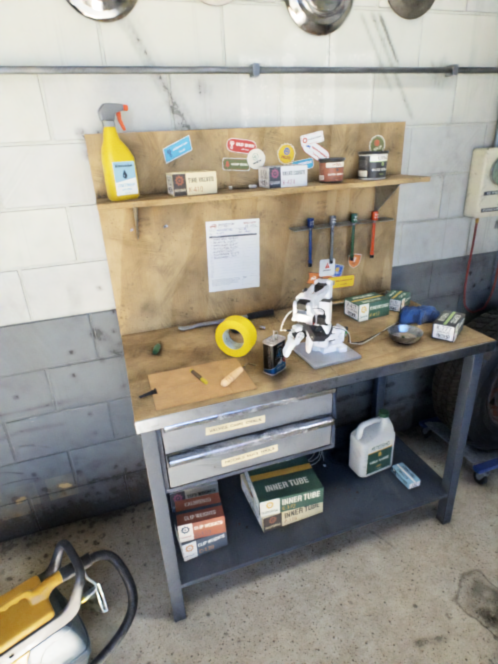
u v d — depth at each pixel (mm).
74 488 1896
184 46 1409
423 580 1631
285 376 1319
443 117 1812
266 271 1765
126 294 1611
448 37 1689
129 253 1559
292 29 1495
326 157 1667
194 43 1415
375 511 1719
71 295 1585
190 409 1182
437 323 1489
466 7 1670
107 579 1694
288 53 1519
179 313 1709
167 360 1454
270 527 1651
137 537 1871
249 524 1688
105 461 1897
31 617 1230
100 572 1724
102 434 1841
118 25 1330
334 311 1796
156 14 1352
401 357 1398
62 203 1463
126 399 1818
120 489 1978
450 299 2210
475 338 1501
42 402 1702
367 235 1859
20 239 1461
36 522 1901
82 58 1332
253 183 1612
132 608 1405
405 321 1629
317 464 1982
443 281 2149
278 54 1510
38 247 1488
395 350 1445
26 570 1747
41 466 1804
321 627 1491
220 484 1894
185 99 1468
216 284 1714
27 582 1331
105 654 1352
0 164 1365
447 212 2000
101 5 1278
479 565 1677
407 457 1998
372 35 1592
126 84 1395
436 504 1962
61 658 1297
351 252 1821
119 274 1575
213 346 1538
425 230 1997
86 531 1913
